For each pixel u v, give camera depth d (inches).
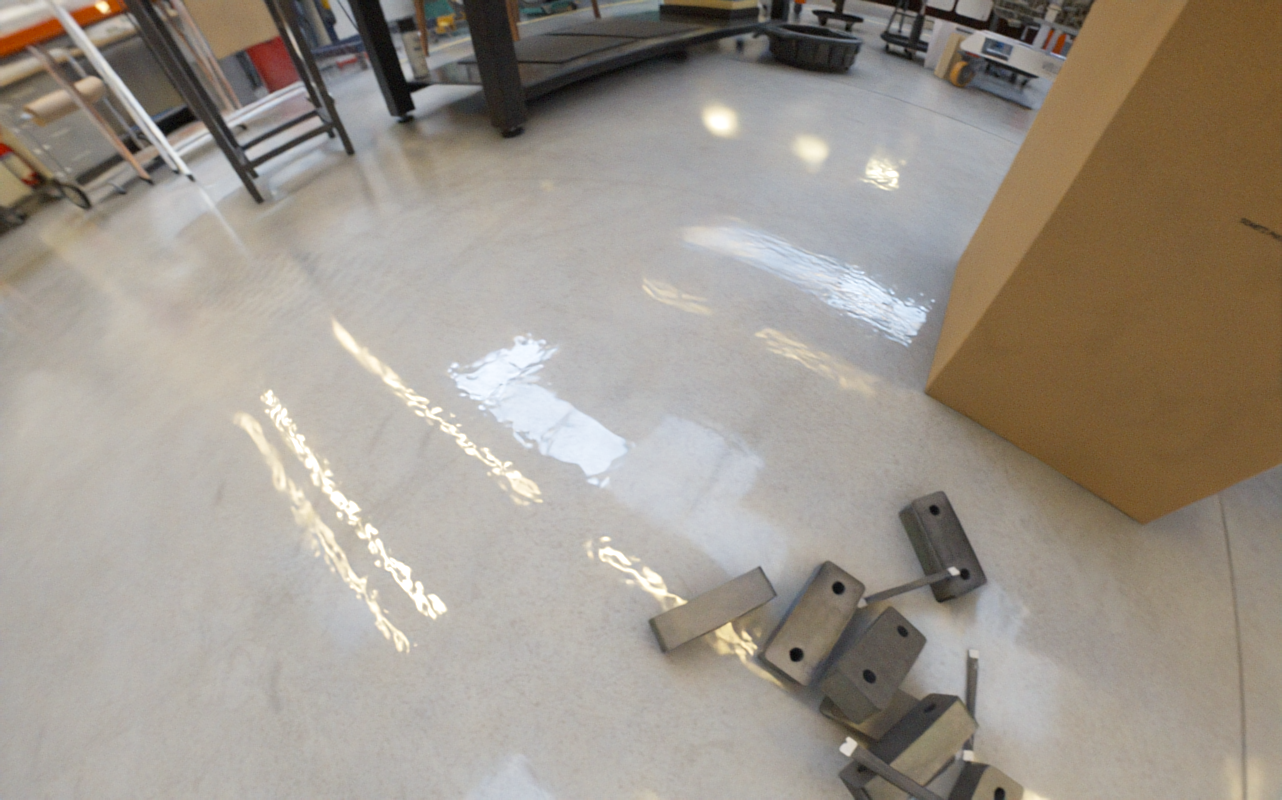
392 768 11.93
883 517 17.15
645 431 19.89
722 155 36.48
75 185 55.20
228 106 64.14
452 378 22.00
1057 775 10.49
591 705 13.58
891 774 9.22
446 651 14.54
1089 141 9.30
